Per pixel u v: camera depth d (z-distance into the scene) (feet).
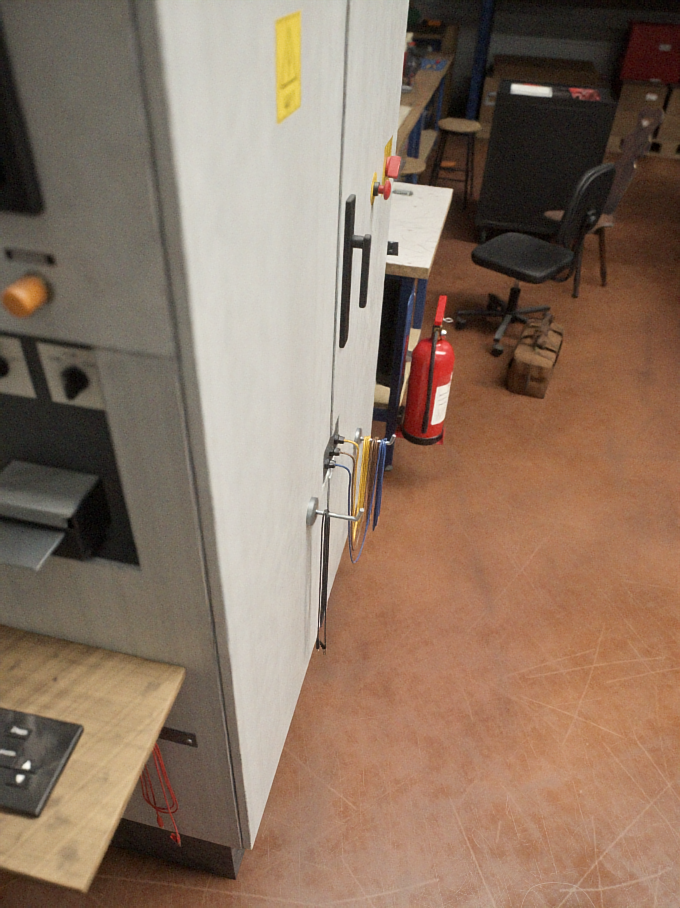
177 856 5.075
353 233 4.112
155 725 3.024
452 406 10.127
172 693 3.149
